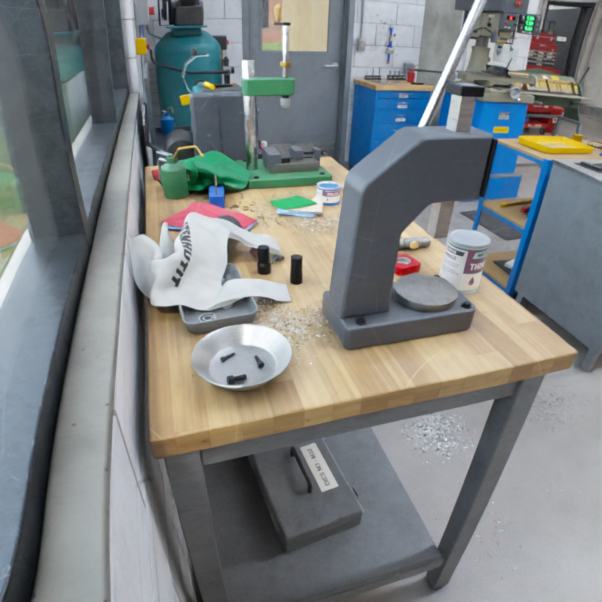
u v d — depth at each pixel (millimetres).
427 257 1043
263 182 1409
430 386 685
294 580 1084
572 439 1737
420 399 695
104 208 925
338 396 650
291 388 661
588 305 2015
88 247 762
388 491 1307
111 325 582
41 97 616
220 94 1528
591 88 8849
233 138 1616
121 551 390
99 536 344
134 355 719
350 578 1092
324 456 1319
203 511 717
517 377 741
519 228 2379
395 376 691
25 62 585
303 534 1123
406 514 1246
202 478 673
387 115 4004
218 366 678
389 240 679
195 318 798
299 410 627
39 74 599
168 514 855
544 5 7949
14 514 320
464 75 3613
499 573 1287
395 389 667
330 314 785
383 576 1107
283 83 1356
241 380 654
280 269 971
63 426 437
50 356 478
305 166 1479
